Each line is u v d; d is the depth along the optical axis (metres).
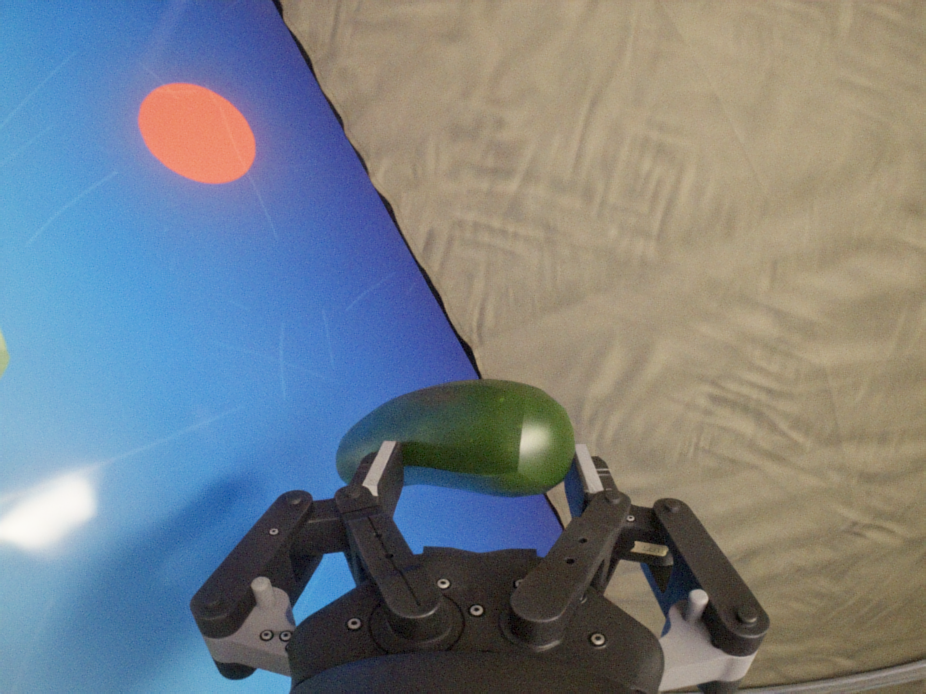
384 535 0.112
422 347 0.640
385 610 0.089
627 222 0.544
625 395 0.628
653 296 0.564
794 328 0.484
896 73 0.327
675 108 0.465
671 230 0.523
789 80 0.394
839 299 0.446
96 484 0.274
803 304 0.473
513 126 0.568
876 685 0.531
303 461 0.433
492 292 0.666
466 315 0.701
